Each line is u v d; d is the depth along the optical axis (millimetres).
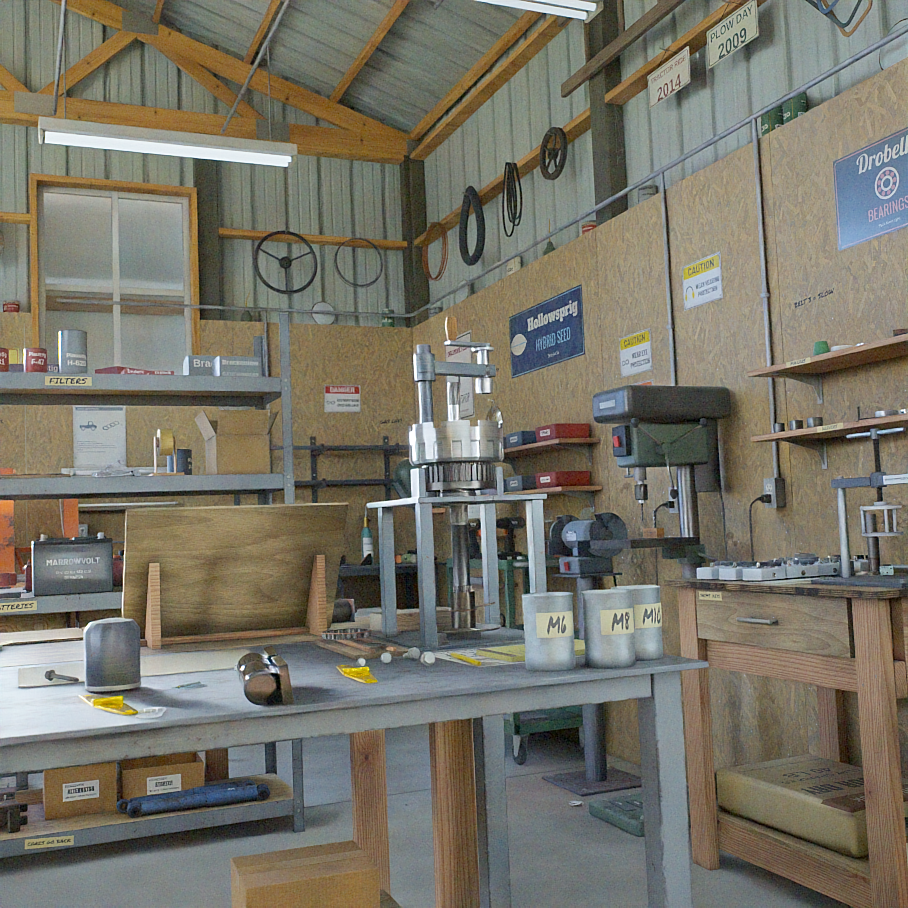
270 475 3837
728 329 3965
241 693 1438
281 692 1323
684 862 1554
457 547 1996
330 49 6592
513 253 5967
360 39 6418
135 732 1272
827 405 3487
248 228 6850
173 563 2119
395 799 4170
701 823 3210
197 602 2183
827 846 2829
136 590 2118
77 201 6559
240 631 2241
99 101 6457
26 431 6092
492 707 1458
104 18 6511
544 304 5328
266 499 4280
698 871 3174
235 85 6894
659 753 1552
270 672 1323
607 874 3181
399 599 6904
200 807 3708
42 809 3772
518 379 5616
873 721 2561
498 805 2133
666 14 4335
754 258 3822
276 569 2216
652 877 1566
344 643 1929
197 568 2145
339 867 2208
